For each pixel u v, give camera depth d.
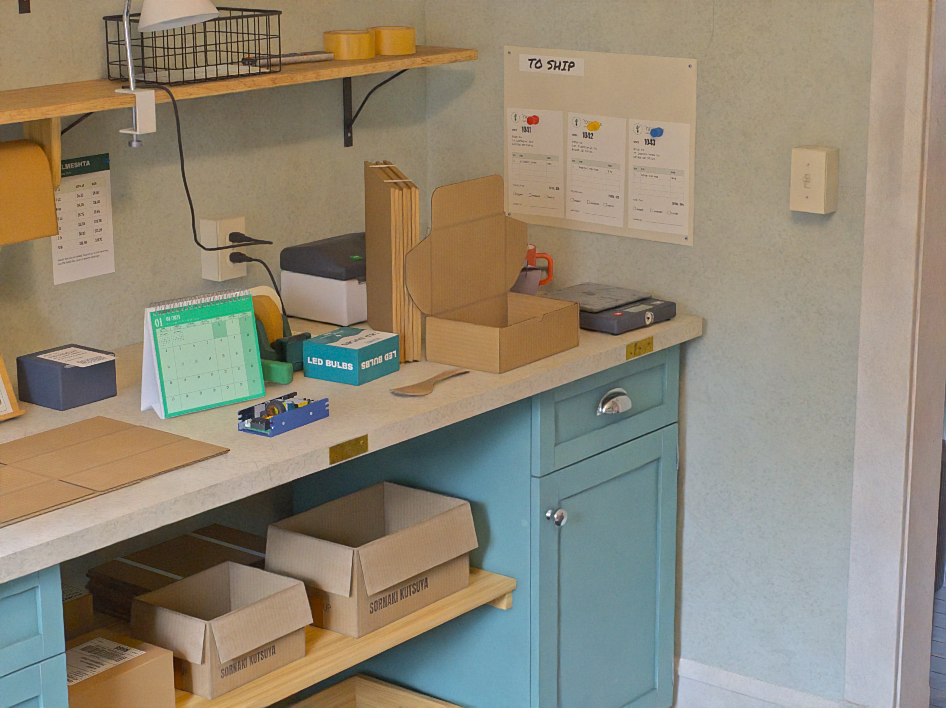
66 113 3.160
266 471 2.922
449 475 3.671
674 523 3.930
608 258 3.980
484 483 3.621
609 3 3.859
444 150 4.191
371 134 4.075
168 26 3.255
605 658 3.819
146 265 3.641
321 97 3.941
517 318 3.669
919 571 3.742
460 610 3.496
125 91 3.278
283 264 3.813
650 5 3.801
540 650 3.624
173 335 3.165
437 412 3.222
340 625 3.361
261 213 3.857
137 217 3.606
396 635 3.364
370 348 3.366
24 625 2.658
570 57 3.937
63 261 3.485
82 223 3.506
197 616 3.296
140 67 3.558
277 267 3.915
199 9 3.147
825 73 3.597
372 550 3.330
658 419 3.825
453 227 3.511
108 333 3.593
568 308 3.563
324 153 3.972
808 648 3.864
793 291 3.728
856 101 3.569
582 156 3.965
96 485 2.814
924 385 3.636
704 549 3.973
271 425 3.057
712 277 3.834
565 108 3.969
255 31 3.770
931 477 3.721
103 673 2.943
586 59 3.914
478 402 3.304
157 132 3.614
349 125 4.004
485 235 3.593
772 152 3.698
